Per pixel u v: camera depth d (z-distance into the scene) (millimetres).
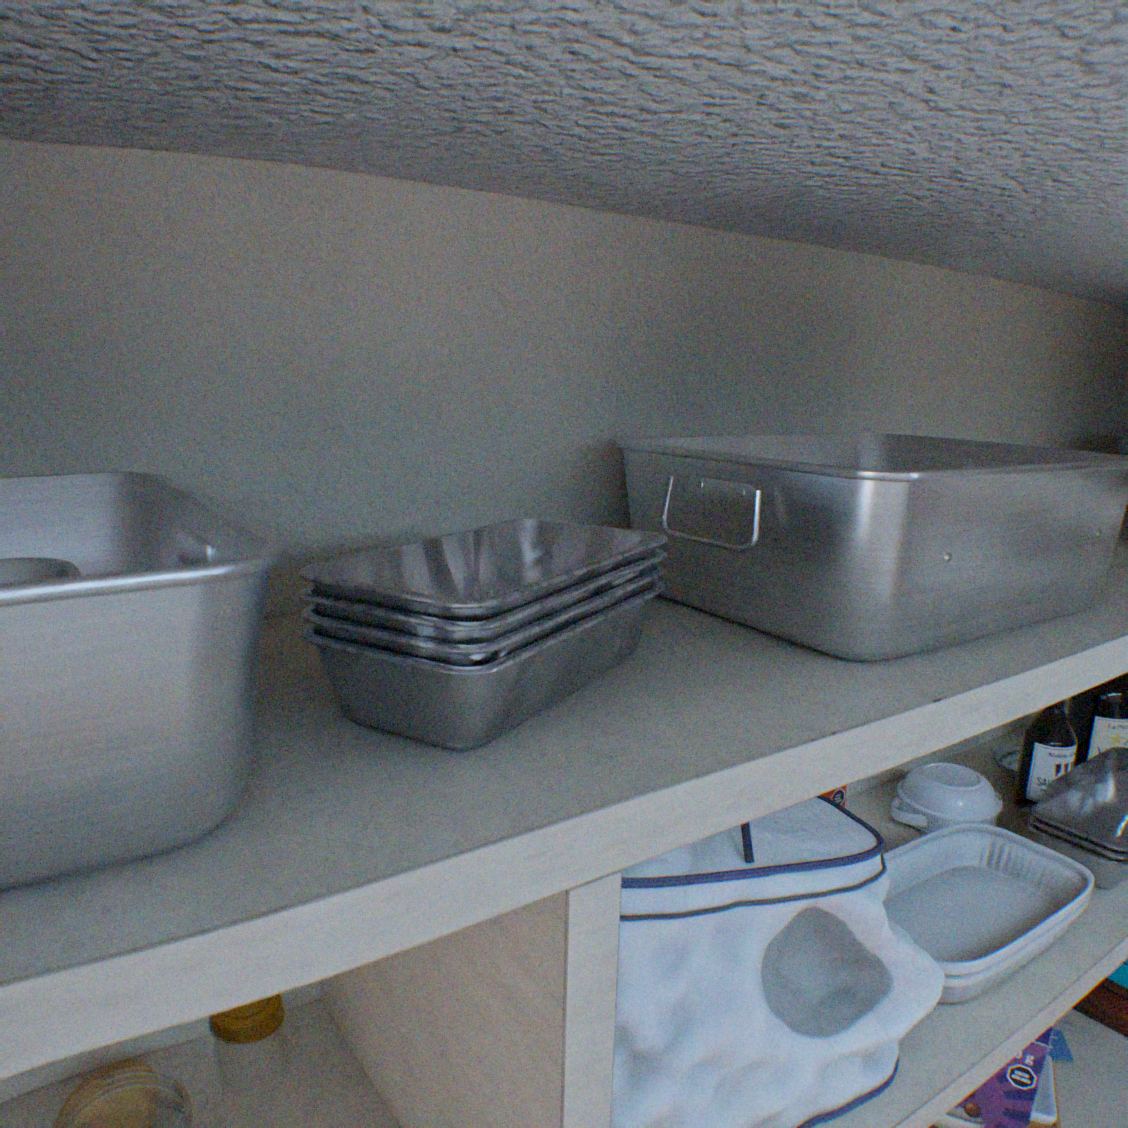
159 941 270
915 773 1061
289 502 631
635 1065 552
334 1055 658
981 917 825
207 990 281
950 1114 870
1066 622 680
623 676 529
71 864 293
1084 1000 1166
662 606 695
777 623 603
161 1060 635
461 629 379
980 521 570
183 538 441
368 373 646
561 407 749
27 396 522
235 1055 649
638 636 553
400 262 644
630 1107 532
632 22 334
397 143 530
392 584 486
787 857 629
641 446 683
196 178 553
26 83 388
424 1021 524
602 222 737
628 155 549
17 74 376
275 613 640
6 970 248
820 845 645
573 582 456
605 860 375
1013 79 366
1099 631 656
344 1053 661
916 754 503
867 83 392
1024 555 616
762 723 463
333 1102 611
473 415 702
